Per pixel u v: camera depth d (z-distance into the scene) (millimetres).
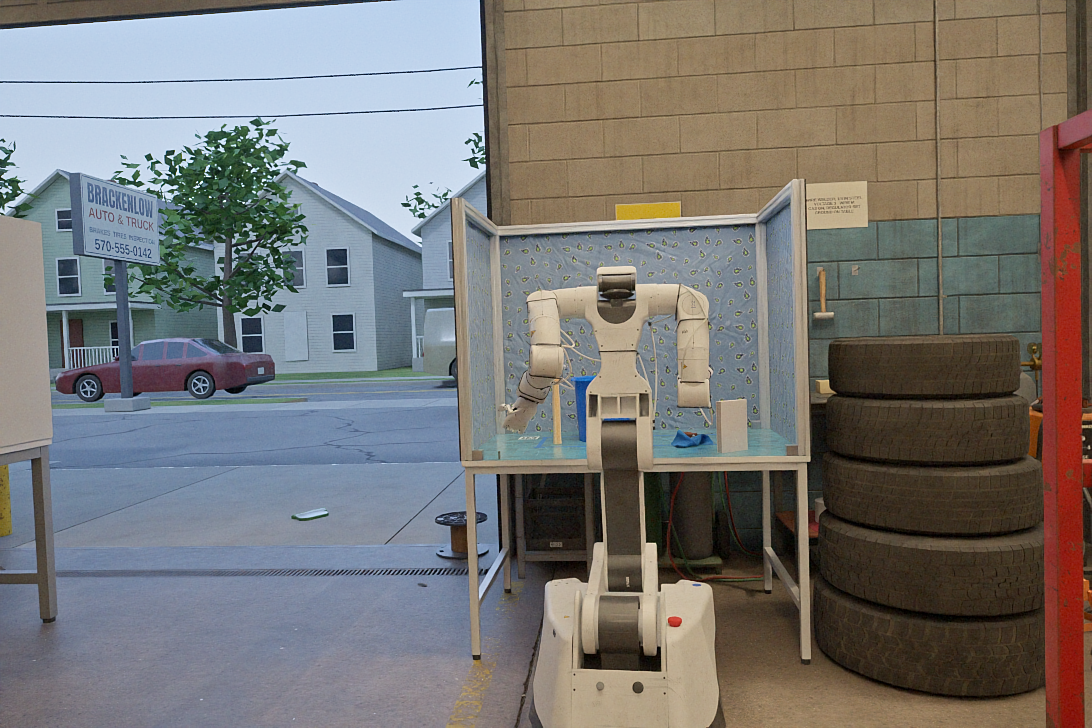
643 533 2414
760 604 3356
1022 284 3997
